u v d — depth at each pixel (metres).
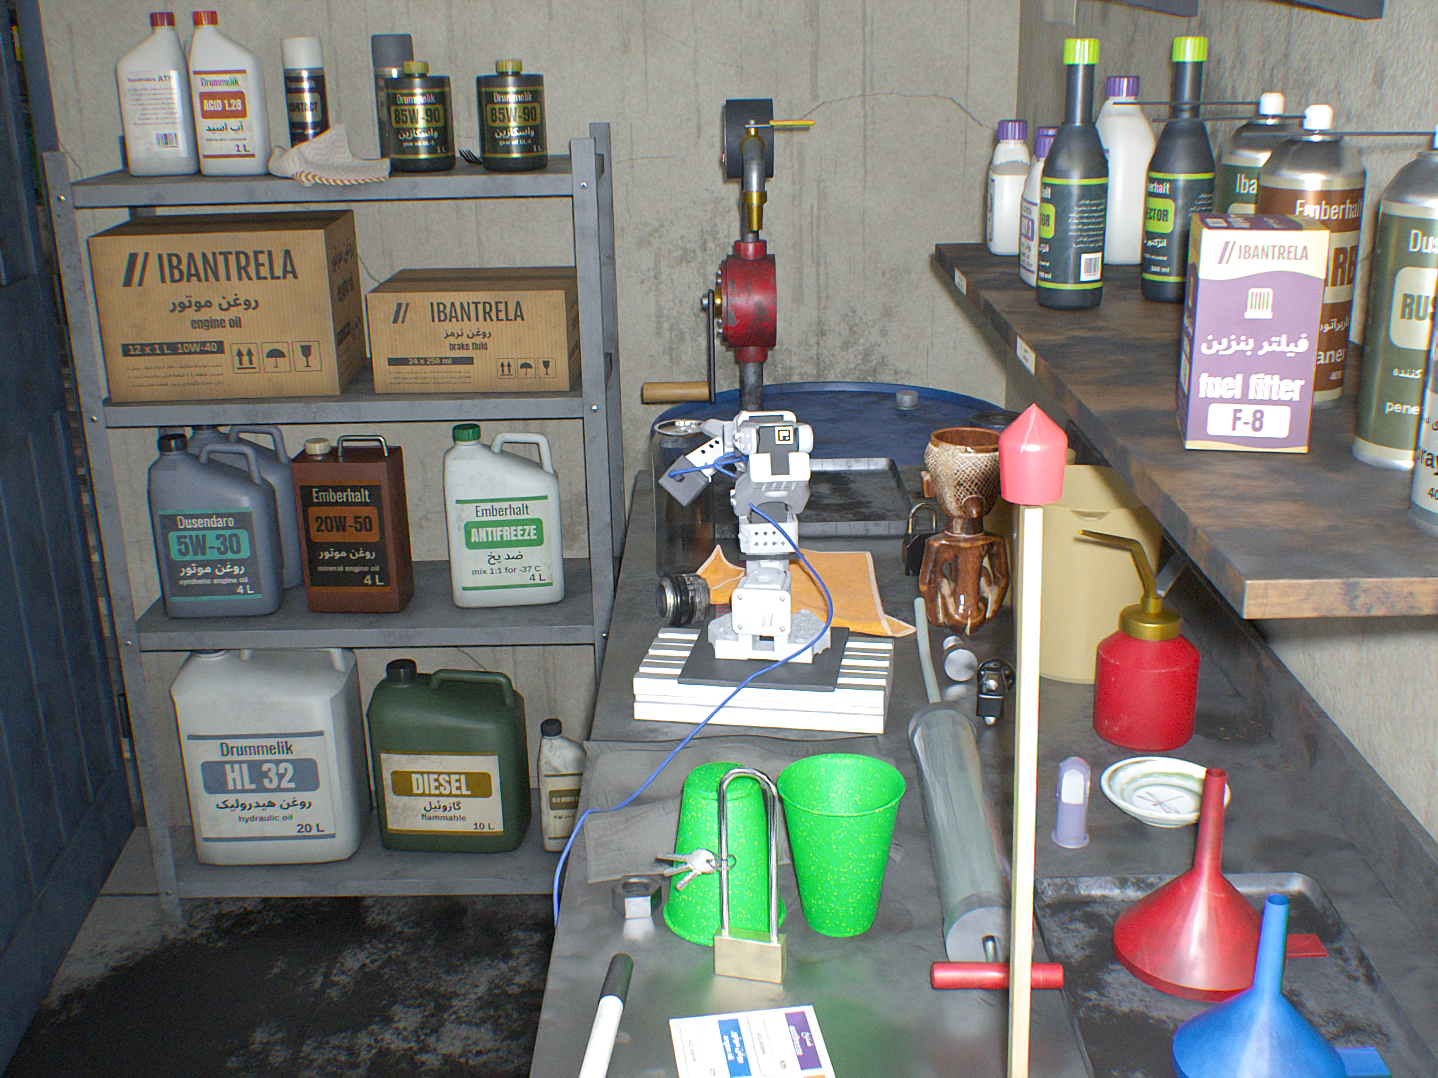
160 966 2.561
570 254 2.646
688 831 1.023
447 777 2.687
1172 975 0.954
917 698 1.389
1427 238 0.817
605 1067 0.891
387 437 2.753
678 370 2.712
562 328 2.386
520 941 2.616
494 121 2.284
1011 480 0.652
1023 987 0.737
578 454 2.762
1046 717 1.346
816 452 2.293
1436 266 0.819
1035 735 0.694
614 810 1.159
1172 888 0.984
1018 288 1.439
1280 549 0.739
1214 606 1.449
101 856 2.782
